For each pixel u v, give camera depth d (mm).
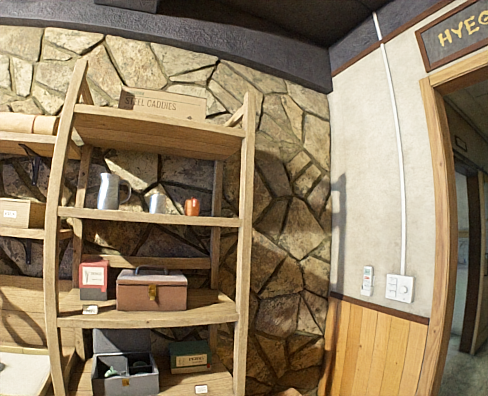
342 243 1378
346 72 1401
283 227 1327
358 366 1108
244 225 797
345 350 1215
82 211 600
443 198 837
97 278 747
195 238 1113
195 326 1070
